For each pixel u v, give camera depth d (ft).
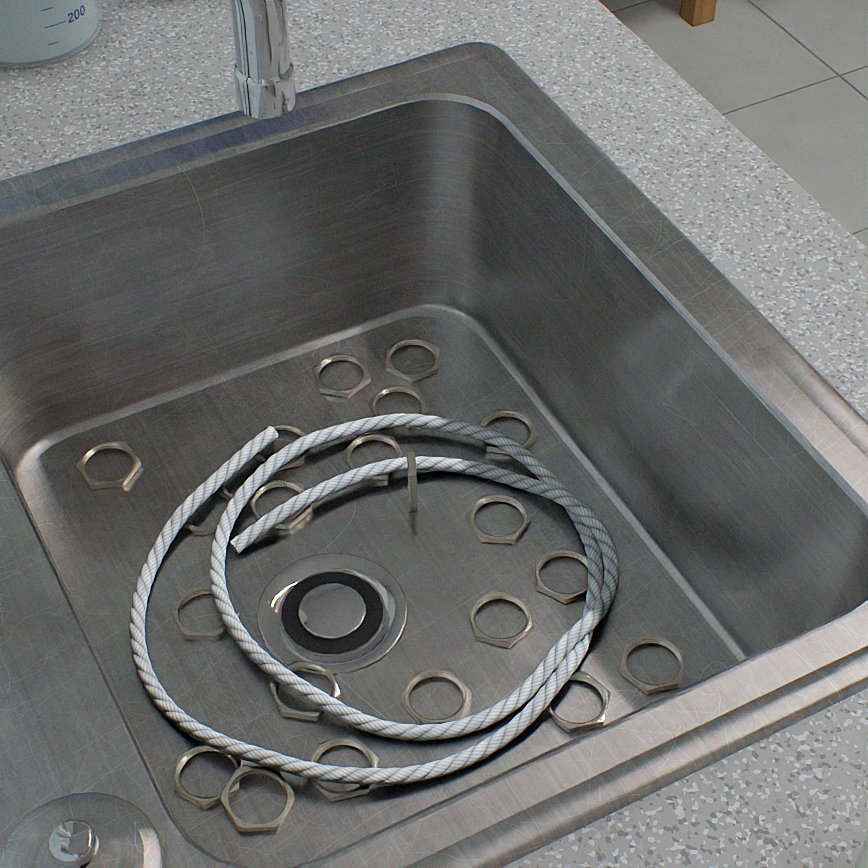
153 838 2.225
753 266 3.086
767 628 3.049
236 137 3.338
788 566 2.922
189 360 3.590
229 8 3.680
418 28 3.630
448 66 3.516
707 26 8.988
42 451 3.500
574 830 2.265
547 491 3.377
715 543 3.127
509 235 3.520
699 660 3.140
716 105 8.483
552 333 3.475
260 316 3.611
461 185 3.581
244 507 3.397
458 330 3.770
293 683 3.036
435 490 3.433
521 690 3.053
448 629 3.186
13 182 3.223
